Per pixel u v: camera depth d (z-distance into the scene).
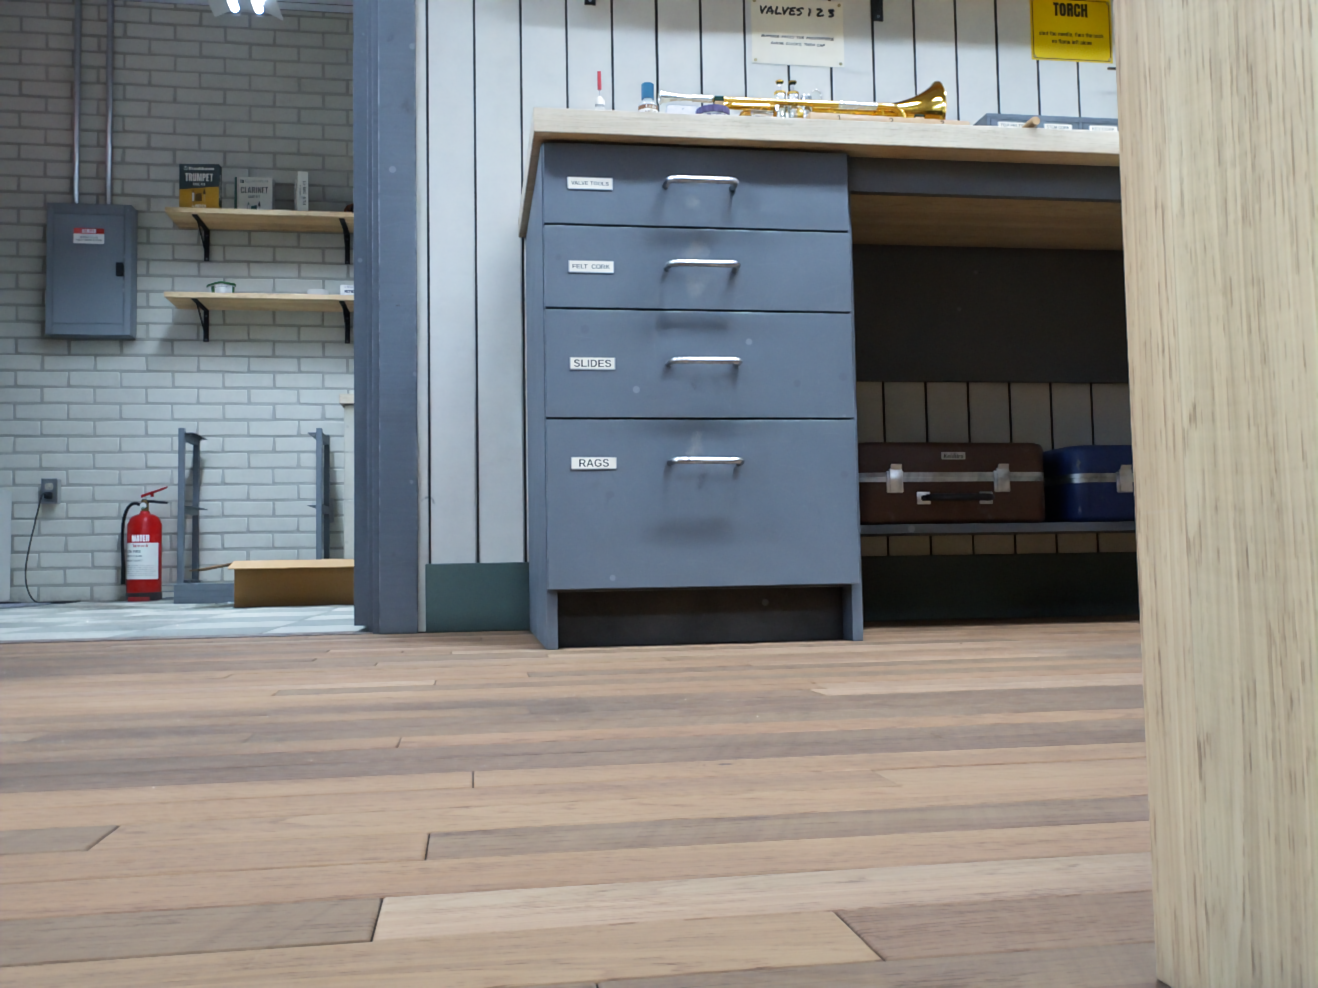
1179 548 0.362
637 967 0.395
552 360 1.863
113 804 0.689
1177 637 0.363
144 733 0.979
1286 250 0.314
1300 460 0.309
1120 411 2.647
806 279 1.937
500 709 1.101
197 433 5.412
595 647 1.884
